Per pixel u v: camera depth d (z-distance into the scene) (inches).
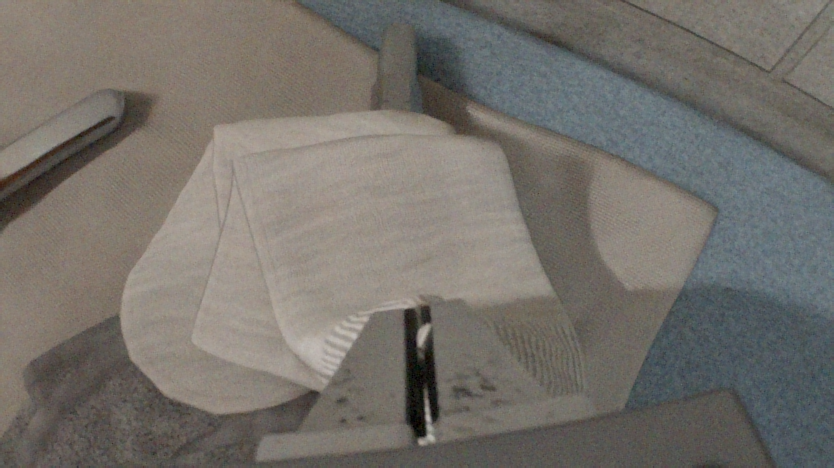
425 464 2.23
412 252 6.84
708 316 7.65
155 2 9.28
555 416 3.07
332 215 6.86
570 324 6.36
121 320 6.82
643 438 2.14
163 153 8.30
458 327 4.17
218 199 7.57
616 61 14.48
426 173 6.89
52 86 8.72
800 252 7.99
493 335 4.00
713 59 12.69
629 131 8.59
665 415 2.21
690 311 7.67
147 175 8.18
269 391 6.63
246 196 6.84
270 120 7.79
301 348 5.73
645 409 2.26
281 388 6.67
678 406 2.23
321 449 3.13
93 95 8.22
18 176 7.62
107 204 8.02
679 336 7.55
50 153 7.79
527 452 2.20
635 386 7.33
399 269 6.76
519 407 3.17
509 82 8.82
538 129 8.51
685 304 7.70
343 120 7.44
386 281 6.69
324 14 9.21
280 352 6.49
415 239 6.88
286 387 6.68
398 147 6.90
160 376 6.54
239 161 6.97
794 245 8.03
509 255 7.03
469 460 2.22
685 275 7.81
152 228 7.91
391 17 9.20
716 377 7.36
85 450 6.10
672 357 7.46
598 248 7.93
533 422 3.07
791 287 7.80
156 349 6.69
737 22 11.33
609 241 7.96
